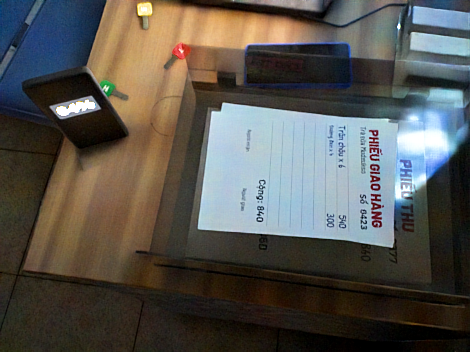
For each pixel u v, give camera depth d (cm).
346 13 66.3
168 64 64.3
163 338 121.0
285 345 118.7
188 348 119.7
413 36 56.7
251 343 119.4
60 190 57.8
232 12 67.6
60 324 123.8
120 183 57.8
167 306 96.8
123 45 66.2
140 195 57.0
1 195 139.6
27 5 103.9
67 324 123.7
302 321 80.1
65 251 54.7
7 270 130.4
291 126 50.6
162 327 122.1
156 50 65.6
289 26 66.0
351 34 64.8
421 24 57.5
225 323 121.6
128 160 59.0
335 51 62.7
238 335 120.3
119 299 125.6
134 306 124.6
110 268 53.6
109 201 56.9
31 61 101.0
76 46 102.4
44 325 123.9
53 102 49.0
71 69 45.9
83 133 56.4
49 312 125.2
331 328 87.7
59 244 55.1
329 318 64.3
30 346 122.0
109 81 63.9
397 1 66.7
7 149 145.8
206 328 121.4
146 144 59.8
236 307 70.5
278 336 119.7
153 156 59.0
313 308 50.7
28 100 98.0
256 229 46.2
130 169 58.5
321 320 70.6
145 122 61.0
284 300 51.1
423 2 60.2
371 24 65.3
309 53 62.8
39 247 55.1
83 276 53.4
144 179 57.8
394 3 65.8
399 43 61.6
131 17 68.2
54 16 105.8
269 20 66.6
